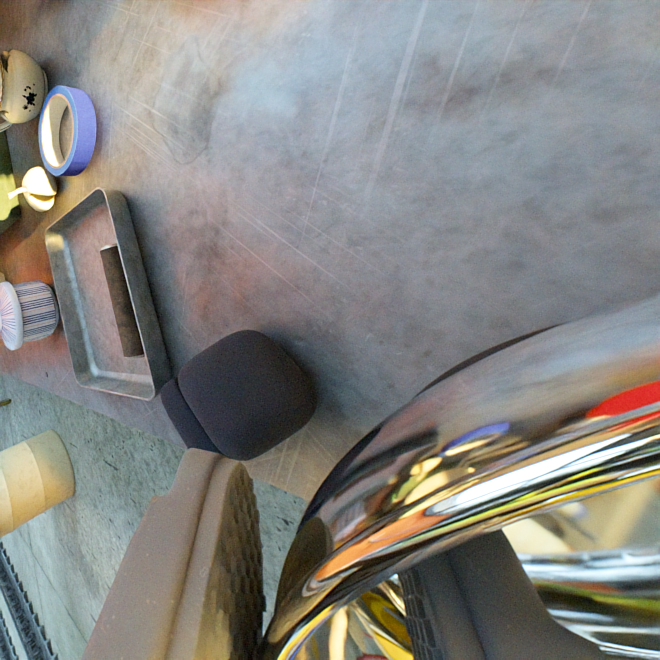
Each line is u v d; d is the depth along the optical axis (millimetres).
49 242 422
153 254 296
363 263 166
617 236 108
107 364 377
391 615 72
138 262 300
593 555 62
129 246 299
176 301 279
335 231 175
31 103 412
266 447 174
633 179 104
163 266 287
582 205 112
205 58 228
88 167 369
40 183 413
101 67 328
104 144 339
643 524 58
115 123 320
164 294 290
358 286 169
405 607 56
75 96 340
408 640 73
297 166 187
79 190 392
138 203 305
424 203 145
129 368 341
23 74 392
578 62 110
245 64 205
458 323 141
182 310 274
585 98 110
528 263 123
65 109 397
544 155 118
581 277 114
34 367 598
